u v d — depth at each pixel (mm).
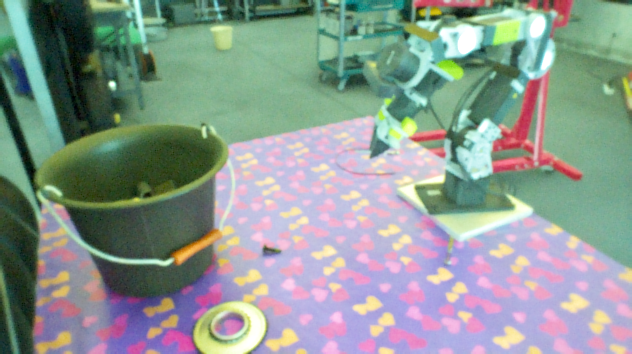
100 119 2455
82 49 2357
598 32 5615
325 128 1496
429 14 4484
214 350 700
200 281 845
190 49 6070
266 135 3518
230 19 8106
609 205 2612
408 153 1326
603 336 728
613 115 3872
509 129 3608
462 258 902
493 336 729
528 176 2921
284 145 1378
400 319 761
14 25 2013
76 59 3016
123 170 911
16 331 1177
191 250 768
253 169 1241
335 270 872
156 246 739
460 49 806
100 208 645
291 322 756
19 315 1226
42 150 3290
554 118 3815
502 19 869
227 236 969
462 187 1005
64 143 2358
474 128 974
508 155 3193
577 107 4049
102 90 2493
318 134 1452
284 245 941
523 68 922
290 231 985
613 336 728
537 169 3006
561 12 2353
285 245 941
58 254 917
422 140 3201
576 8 5790
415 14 4643
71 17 2172
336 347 711
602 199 2670
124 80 4117
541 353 699
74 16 2176
